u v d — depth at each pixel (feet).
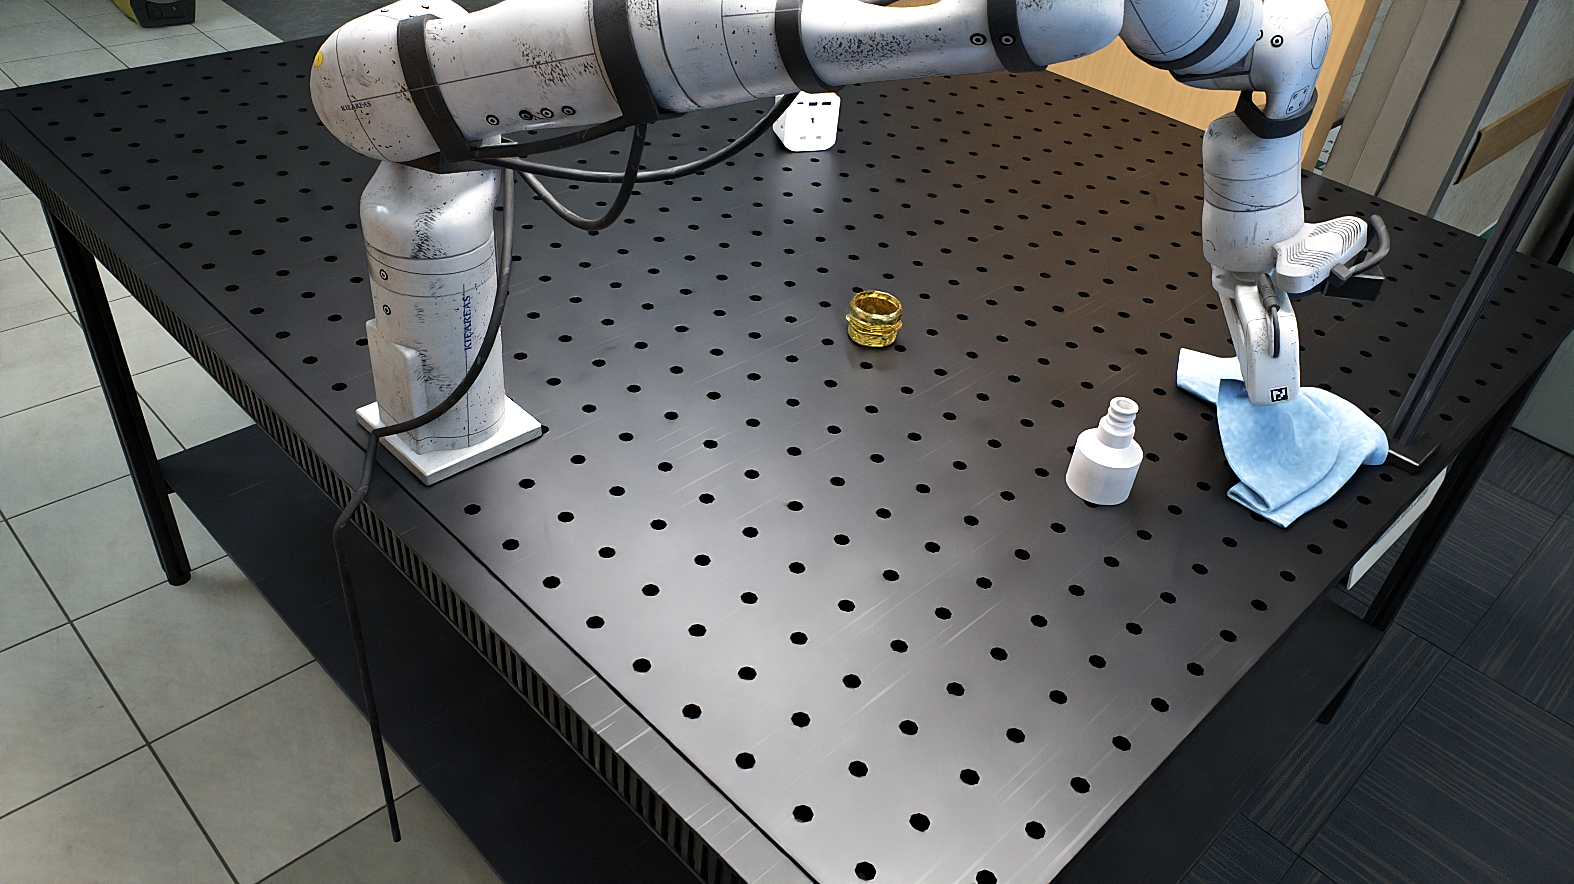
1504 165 6.245
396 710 4.726
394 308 2.737
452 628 5.105
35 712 5.429
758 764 2.360
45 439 6.965
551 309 3.664
